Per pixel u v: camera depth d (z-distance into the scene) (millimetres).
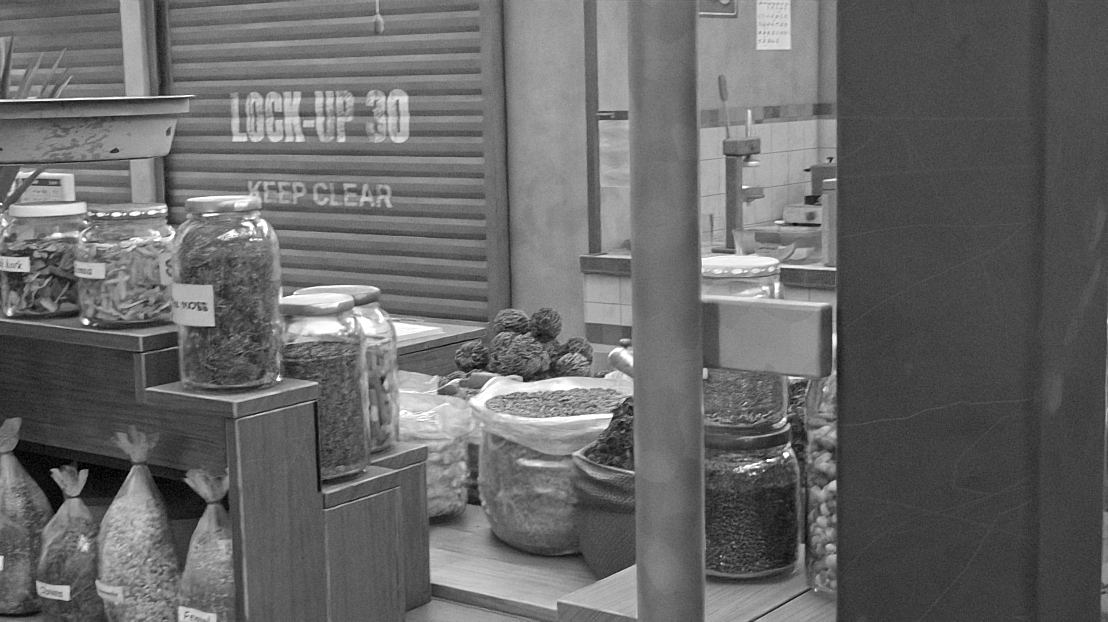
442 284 6330
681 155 307
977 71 284
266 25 6772
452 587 2132
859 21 296
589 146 5783
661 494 316
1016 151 282
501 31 6039
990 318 288
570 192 5949
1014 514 290
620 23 5953
